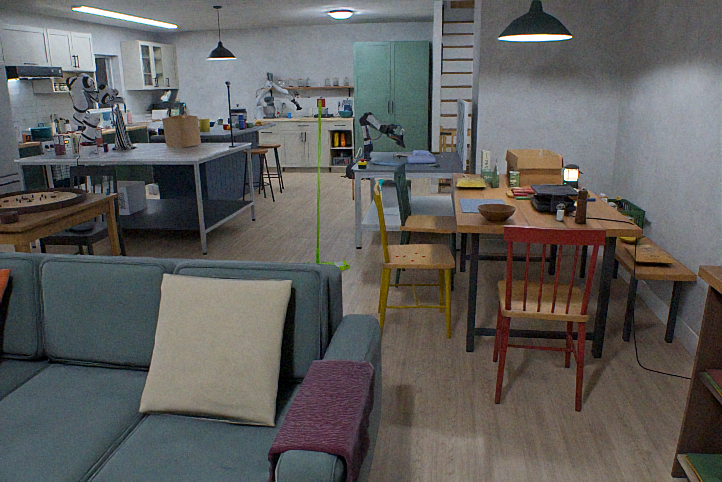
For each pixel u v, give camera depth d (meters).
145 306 1.849
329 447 1.231
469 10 8.489
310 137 8.882
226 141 6.593
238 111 7.292
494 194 3.320
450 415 2.355
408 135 8.650
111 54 8.060
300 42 9.047
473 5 8.456
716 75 2.624
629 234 2.497
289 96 8.876
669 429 2.202
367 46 8.358
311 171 9.106
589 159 4.305
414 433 2.236
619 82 4.107
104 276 1.859
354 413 1.365
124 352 1.866
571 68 4.134
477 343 3.013
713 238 2.641
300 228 5.527
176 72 9.455
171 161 4.501
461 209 2.933
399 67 8.375
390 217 4.934
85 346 1.900
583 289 3.768
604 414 2.326
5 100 5.159
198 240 5.152
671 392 2.472
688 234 2.926
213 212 5.290
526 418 2.318
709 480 1.718
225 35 9.202
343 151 9.216
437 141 7.015
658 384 2.544
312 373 1.568
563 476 1.958
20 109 6.285
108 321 1.870
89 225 3.828
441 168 4.589
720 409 1.820
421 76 8.363
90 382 1.816
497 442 2.165
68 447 1.474
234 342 1.618
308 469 1.190
